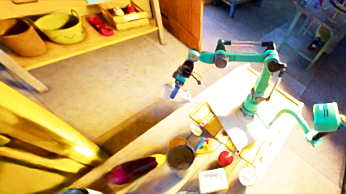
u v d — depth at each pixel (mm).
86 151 702
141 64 1812
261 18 3316
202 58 536
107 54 1750
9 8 959
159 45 2052
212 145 794
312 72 2788
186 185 668
